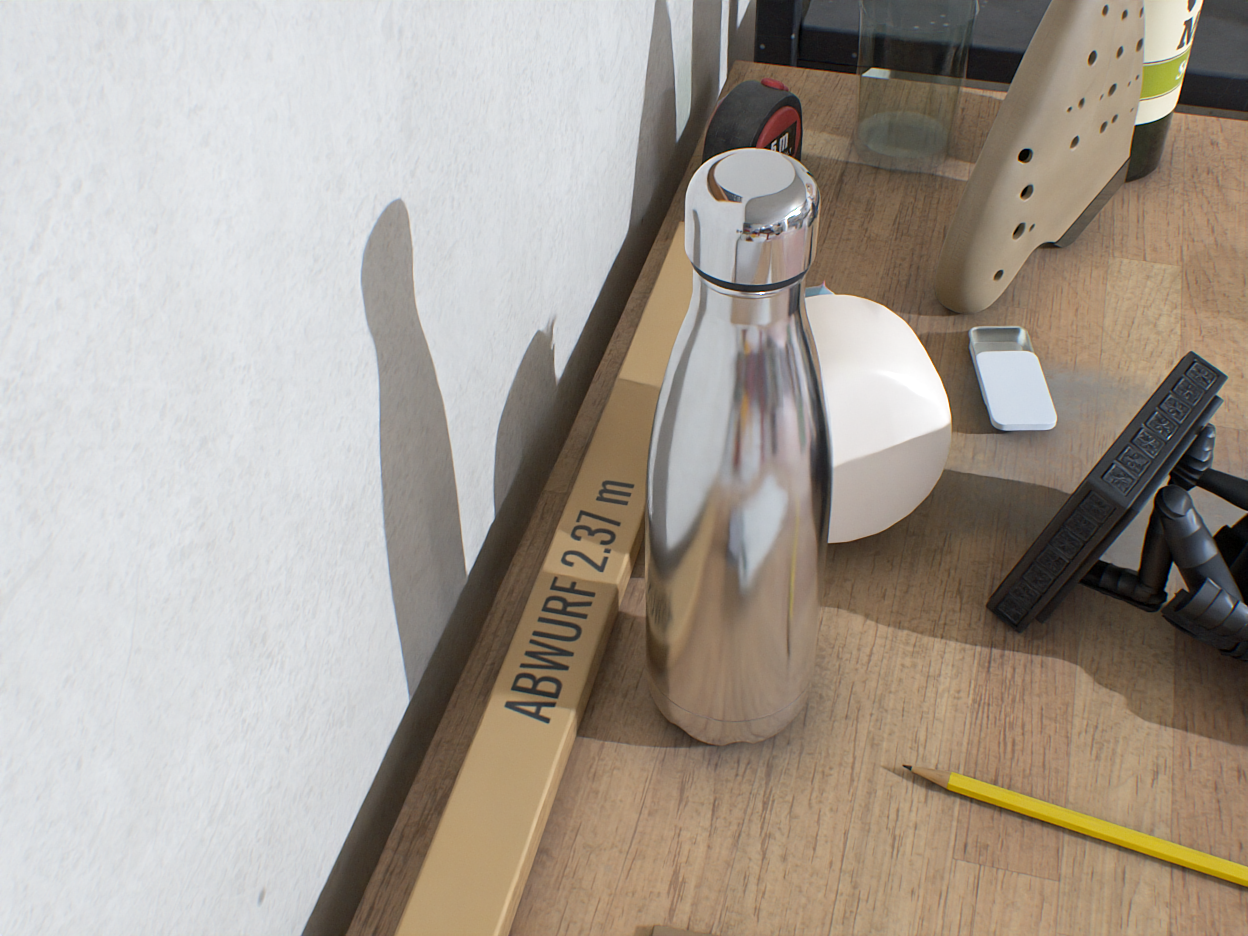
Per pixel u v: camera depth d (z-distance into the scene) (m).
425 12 0.569
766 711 0.645
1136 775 0.657
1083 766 0.661
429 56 0.580
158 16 0.395
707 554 0.583
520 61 0.686
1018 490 0.784
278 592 0.528
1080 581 0.711
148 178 0.403
